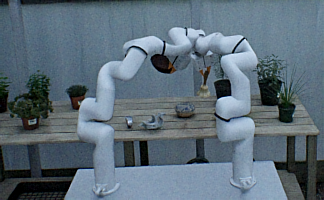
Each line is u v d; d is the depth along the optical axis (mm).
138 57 1996
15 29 3029
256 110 2747
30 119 2557
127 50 2014
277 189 2013
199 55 2432
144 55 2015
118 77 1974
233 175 2067
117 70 1967
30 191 2967
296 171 3332
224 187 2044
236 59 1993
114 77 2026
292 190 2878
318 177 3343
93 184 2108
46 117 2540
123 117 2712
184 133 2462
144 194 2011
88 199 1988
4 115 2810
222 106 1946
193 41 2254
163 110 2799
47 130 2565
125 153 2459
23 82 3113
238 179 2042
